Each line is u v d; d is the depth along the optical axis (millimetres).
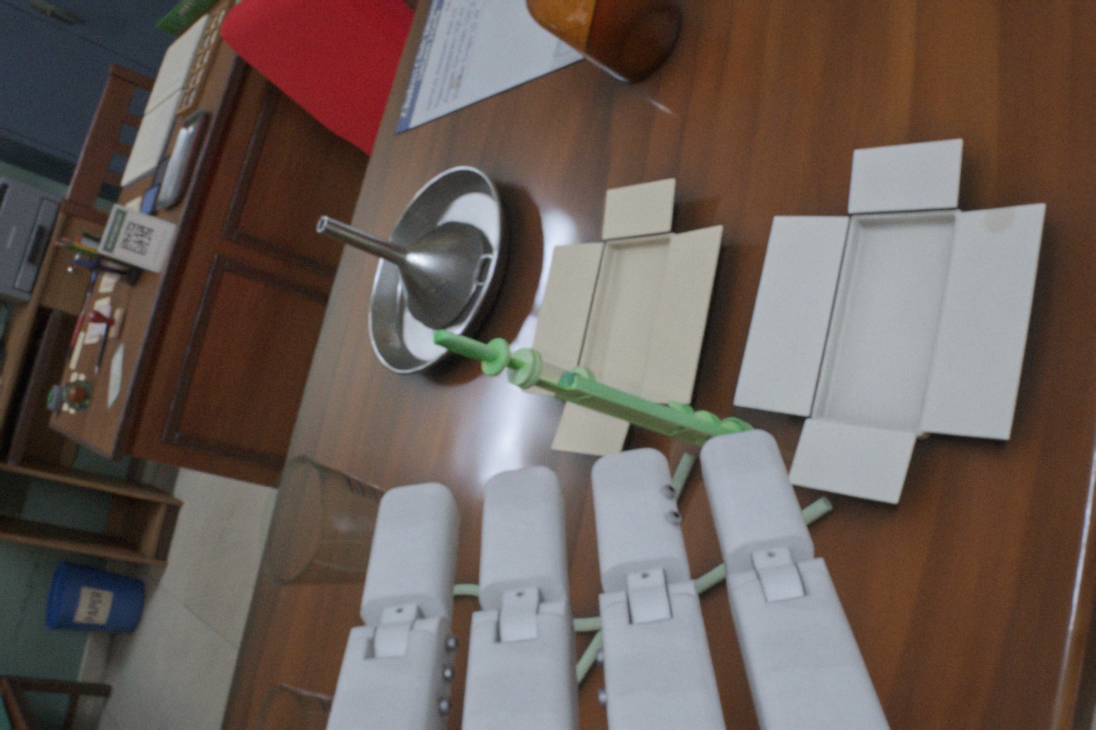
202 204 1736
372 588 144
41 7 2955
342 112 1595
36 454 3351
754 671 117
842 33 375
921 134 332
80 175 2208
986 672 259
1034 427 270
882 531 299
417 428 534
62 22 3007
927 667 273
